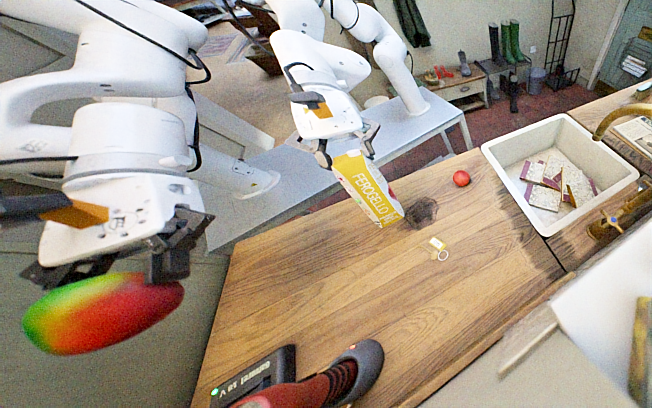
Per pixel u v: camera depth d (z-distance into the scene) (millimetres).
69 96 281
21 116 242
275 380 326
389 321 400
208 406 325
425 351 372
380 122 858
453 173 643
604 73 2316
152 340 327
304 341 378
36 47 862
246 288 431
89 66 283
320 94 323
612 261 240
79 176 230
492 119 2189
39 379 243
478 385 218
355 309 411
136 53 310
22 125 241
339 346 375
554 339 200
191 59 2969
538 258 482
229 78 2641
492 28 1820
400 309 412
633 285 224
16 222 183
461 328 395
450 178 630
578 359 141
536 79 2310
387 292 431
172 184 265
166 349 335
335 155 731
